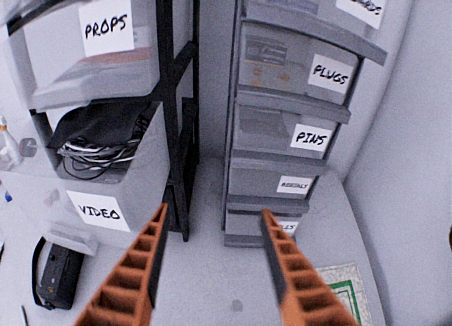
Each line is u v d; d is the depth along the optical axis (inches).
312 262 17.47
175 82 9.81
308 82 9.61
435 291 9.55
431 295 9.92
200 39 17.81
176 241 17.55
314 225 20.21
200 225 18.93
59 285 10.45
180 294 14.62
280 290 3.03
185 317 13.53
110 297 2.30
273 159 12.39
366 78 18.61
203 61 19.32
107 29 5.64
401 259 15.15
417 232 13.37
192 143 23.61
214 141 25.91
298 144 12.24
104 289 2.23
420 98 13.05
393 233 17.08
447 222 9.54
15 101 19.11
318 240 19.06
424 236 12.32
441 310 8.20
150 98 8.93
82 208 6.59
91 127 10.05
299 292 2.71
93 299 2.03
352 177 26.89
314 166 12.50
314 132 11.62
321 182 24.58
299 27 6.35
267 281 16.09
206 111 23.15
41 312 10.08
